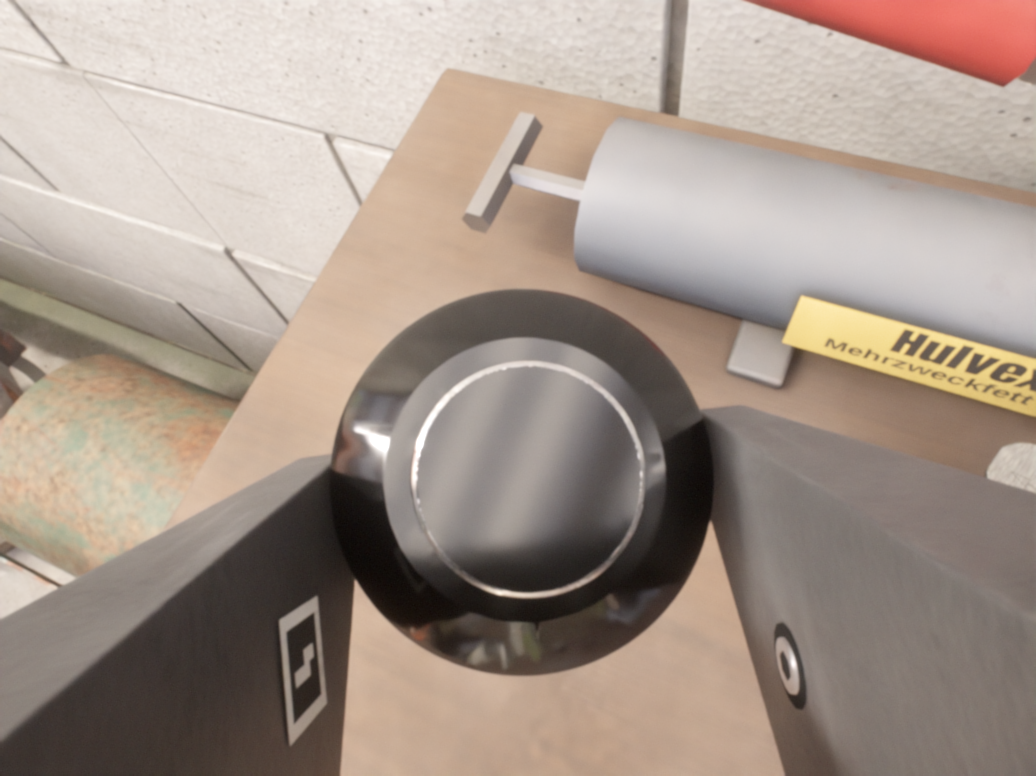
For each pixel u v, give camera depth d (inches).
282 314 37.49
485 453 3.08
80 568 37.41
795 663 2.77
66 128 27.38
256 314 38.63
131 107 23.68
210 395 41.02
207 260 34.02
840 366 9.90
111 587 2.22
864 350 8.99
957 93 11.46
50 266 48.80
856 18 6.07
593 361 3.50
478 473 3.07
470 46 14.86
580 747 8.38
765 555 3.03
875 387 9.71
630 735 8.37
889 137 12.70
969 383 8.70
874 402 9.63
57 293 56.11
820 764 2.66
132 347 54.75
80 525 36.14
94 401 38.55
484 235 11.67
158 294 43.47
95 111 25.05
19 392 51.77
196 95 21.09
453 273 11.44
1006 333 7.99
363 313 11.35
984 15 5.73
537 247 11.43
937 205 8.24
